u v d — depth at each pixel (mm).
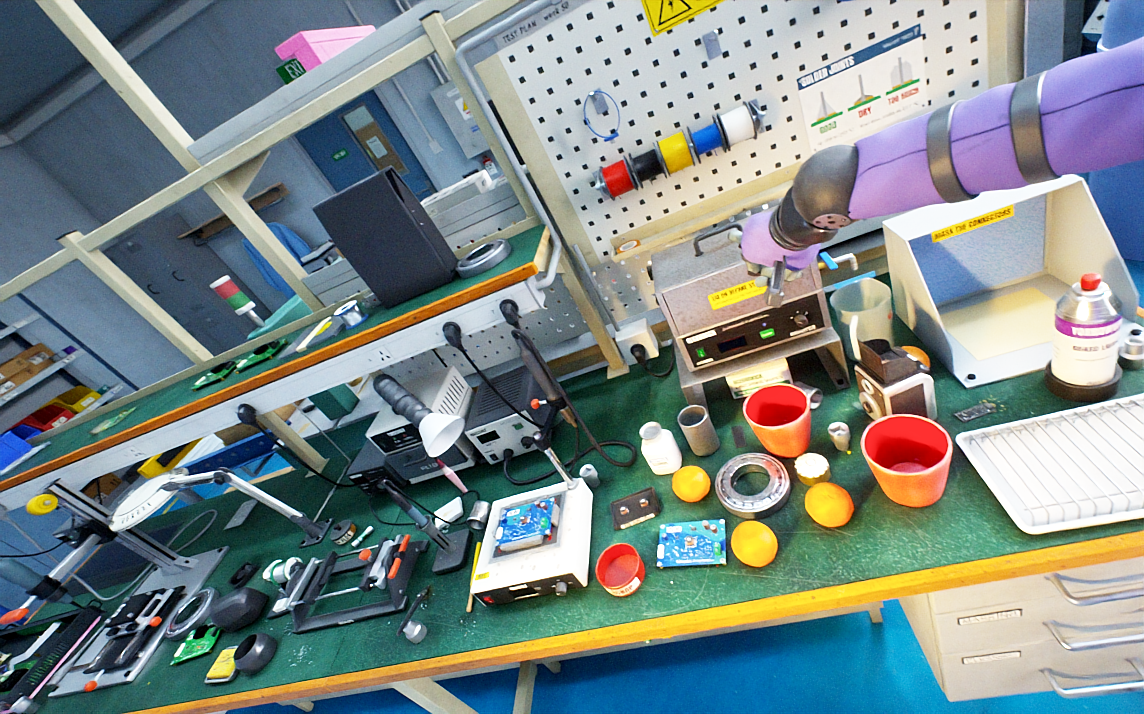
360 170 4338
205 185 1074
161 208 1087
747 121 857
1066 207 817
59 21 929
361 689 1615
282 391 1076
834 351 936
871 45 851
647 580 779
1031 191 794
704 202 1018
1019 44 865
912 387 741
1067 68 311
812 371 984
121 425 1235
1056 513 614
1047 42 849
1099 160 311
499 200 1089
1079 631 732
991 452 707
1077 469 643
